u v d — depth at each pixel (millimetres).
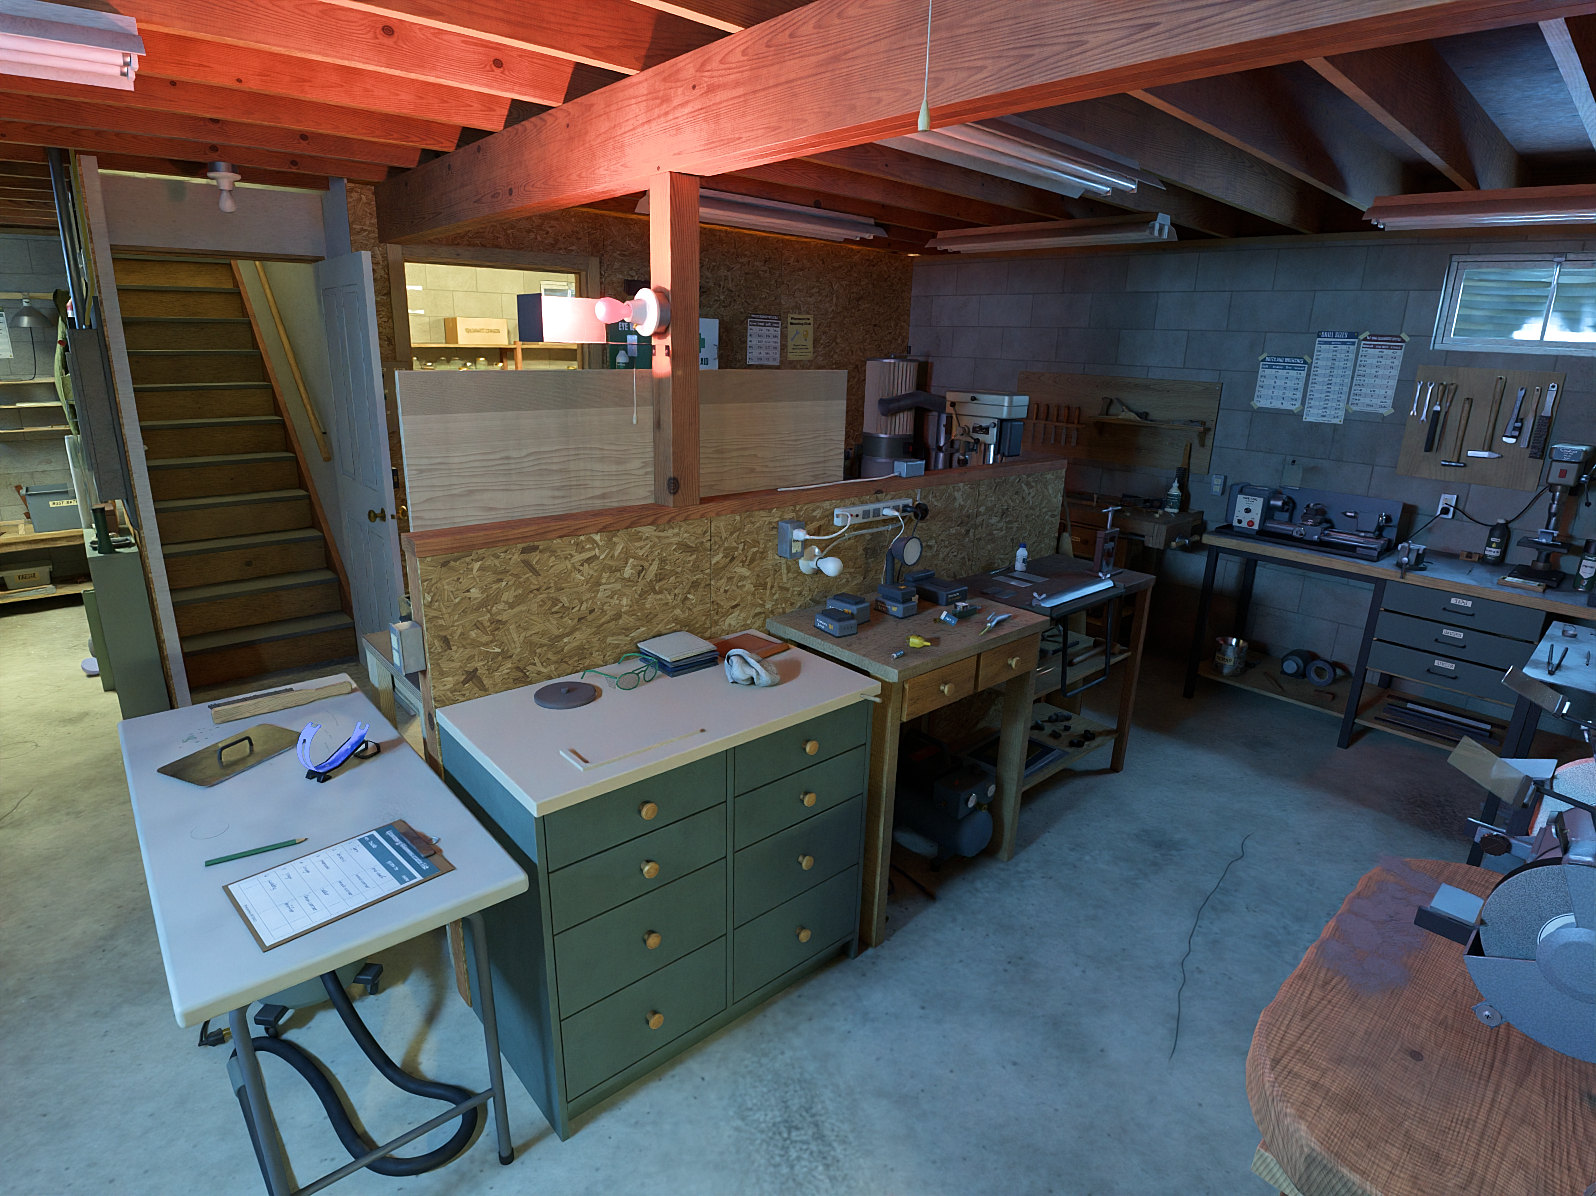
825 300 5343
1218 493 4473
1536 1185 775
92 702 3769
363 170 3332
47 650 4362
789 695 2003
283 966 1244
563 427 2022
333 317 3639
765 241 4924
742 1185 1688
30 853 2648
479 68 2079
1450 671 3327
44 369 5024
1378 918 1179
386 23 1917
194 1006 1162
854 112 1492
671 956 1856
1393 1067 921
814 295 5272
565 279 7180
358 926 1338
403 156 3067
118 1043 1945
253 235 3592
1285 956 2387
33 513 4804
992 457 3424
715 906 1913
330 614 4491
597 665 2140
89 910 2400
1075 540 4646
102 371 3084
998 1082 1954
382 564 3686
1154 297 4596
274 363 5065
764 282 4990
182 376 4916
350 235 3484
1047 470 3349
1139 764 3524
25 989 2087
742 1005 2064
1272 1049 948
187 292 5186
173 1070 1883
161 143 2877
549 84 2205
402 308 3679
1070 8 1164
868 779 2192
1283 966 2347
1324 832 3034
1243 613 4476
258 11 1749
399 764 1858
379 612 3867
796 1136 1803
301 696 2126
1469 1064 923
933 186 3270
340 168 3275
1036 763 3129
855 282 5479
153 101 2250
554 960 1646
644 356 4563
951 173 3321
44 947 2239
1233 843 2957
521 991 1778
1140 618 3258
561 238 4102
